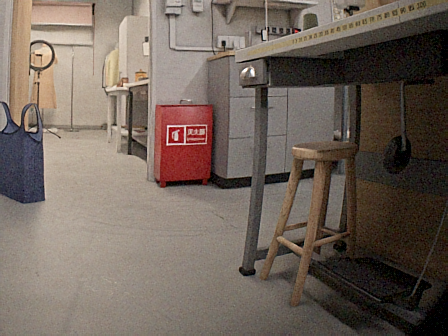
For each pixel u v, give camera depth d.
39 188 2.097
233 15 2.859
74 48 7.376
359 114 1.142
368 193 1.096
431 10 0.414
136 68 5.410
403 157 0.588
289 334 0.650
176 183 2.597
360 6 0.915
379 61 0.713
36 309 0.882
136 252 1.349
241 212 1.794
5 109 2.407
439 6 0.394
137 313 0.874
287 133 2.364
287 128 2.368
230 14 2.760
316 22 1.064
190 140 2.511
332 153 0.859
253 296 0.898
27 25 3.560
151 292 1.003
